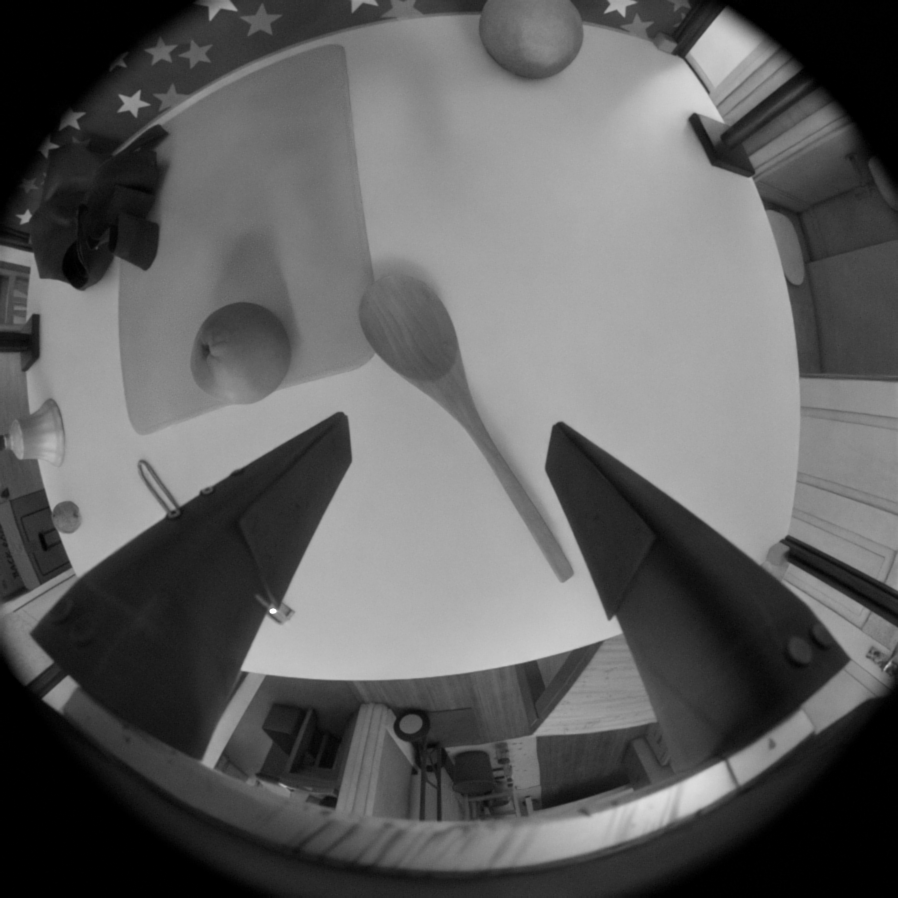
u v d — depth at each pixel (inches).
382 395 6.87
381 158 5.95
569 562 7.63
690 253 6.48
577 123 5.82
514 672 47.89
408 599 7.65
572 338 6.79
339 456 3.71
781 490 7.72
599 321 6.75
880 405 14.42
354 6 3.72
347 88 5.30
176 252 5.87
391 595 7.62
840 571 4.85
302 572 7.48
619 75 5.36
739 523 7.78
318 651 7.94
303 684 47.80
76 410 6.47
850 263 25.24
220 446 6.91
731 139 4.96
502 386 6.91
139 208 4.76
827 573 5.47
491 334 6.74
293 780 29.67
